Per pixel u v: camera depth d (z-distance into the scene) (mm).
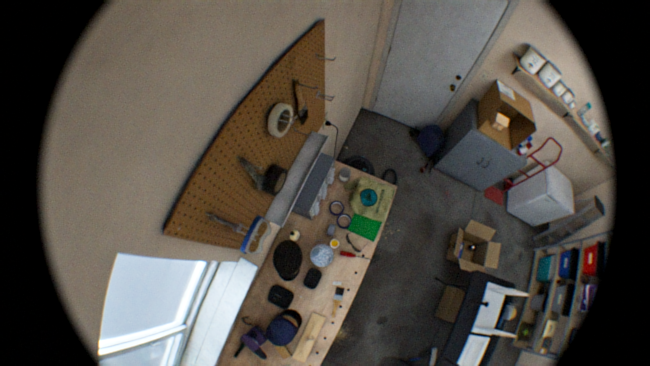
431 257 2097
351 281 1230
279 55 545
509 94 1294
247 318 1133
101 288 212
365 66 1858
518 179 2138
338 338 1814
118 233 255
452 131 2140
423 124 2507
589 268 921
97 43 108
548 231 1817
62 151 118
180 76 284
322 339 1098
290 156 953
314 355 1057
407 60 1791
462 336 1165
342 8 752
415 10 1264
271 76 527
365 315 1900
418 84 1997
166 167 342
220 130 466
